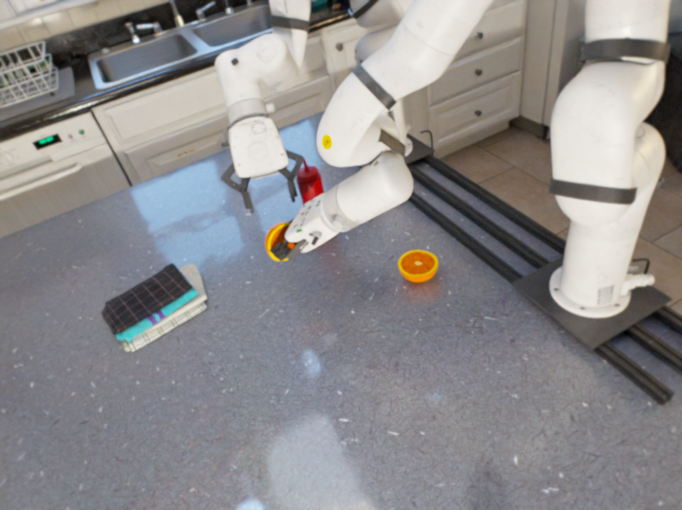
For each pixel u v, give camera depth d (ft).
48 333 3.480
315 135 5.044
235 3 7.381
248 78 2.961
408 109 7.422
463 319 2.887
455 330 2.837
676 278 5.728
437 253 3.359
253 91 2.973
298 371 2.824
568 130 1.891
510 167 8.047
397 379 2.661
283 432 2.547
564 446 2.230
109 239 4.269
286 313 3.193
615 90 1.742
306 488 2.304
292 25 3.138
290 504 2.261
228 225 4.091
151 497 2.412
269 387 2.777
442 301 3.023
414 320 2.950
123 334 3.183
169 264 3.738
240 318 3.237
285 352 2.948
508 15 7.290
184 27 6.934
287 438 2.517
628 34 1.784
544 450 2.233
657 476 2.067
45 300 3.778
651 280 2.619
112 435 2.729
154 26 6.801
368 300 3.145
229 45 5.907
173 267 3.626
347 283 3.300
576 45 7.309
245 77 2.956
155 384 2.947
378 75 2.037
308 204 2.857
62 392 3.036
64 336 3.424
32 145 5.407
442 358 2.709
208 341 3.134
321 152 2.279
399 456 2.337
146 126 5.844
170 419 2.737
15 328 3.590
